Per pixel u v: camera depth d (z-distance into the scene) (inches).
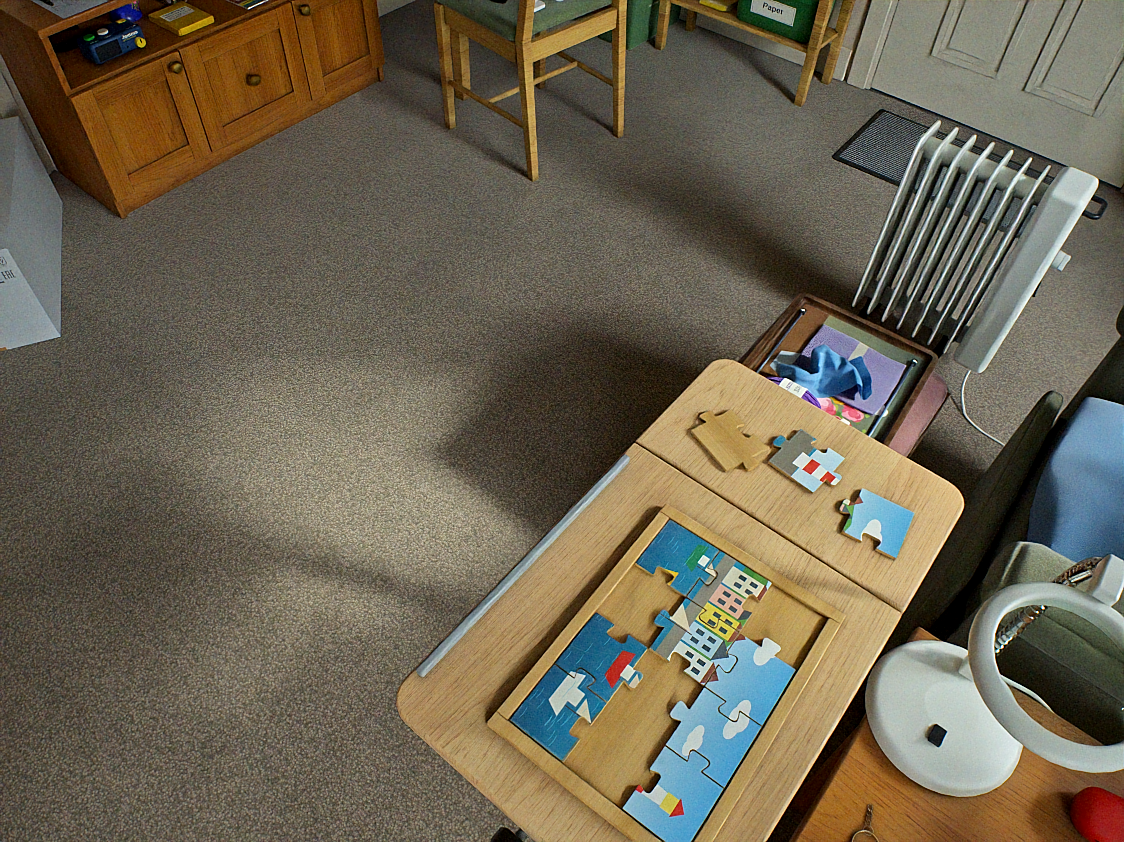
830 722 31.12
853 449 39.53
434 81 116.47
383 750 58.00
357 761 57.46
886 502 37.38
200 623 63.69
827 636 32.97
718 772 29.54
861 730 35.61
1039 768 34.61
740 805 29.15
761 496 37.68
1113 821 31.80
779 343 62.06
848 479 38.40
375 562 67.55
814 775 52.11
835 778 34.28
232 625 63.67
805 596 34.09
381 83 115.85
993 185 67.29
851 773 34.42
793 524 36.76
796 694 31.42
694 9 116.66
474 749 30.21
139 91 88.36
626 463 38.36
